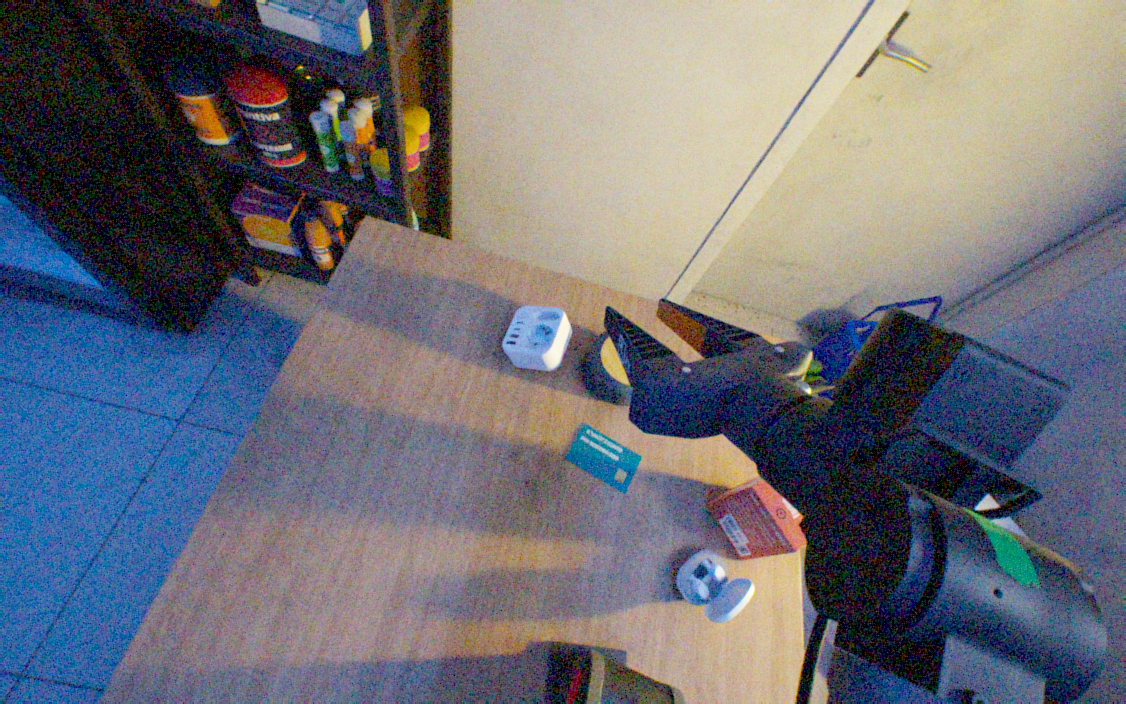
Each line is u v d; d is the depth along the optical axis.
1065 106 1.149
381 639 0.480
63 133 0.929
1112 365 1.609
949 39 1.077
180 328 1.388
